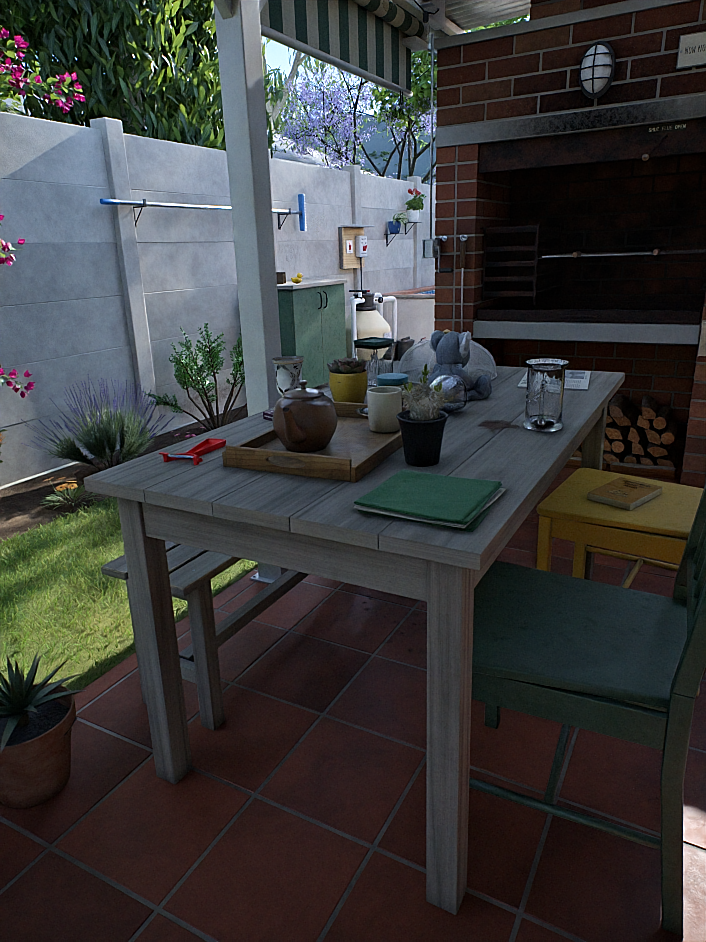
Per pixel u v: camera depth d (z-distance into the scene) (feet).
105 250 13.162
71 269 12.538
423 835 4.569
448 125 10.826
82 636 7.086
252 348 7.266
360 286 22.171
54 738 4.798
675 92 9.265
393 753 5.302
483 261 11.567
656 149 9.605
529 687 3.857
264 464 4.341
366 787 4.982
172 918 4.079
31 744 4.675
